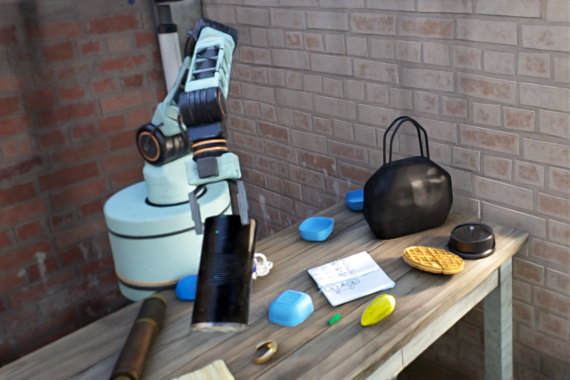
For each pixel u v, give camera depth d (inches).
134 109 105.63
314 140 99.34
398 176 72.67
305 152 101.59
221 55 49.90
